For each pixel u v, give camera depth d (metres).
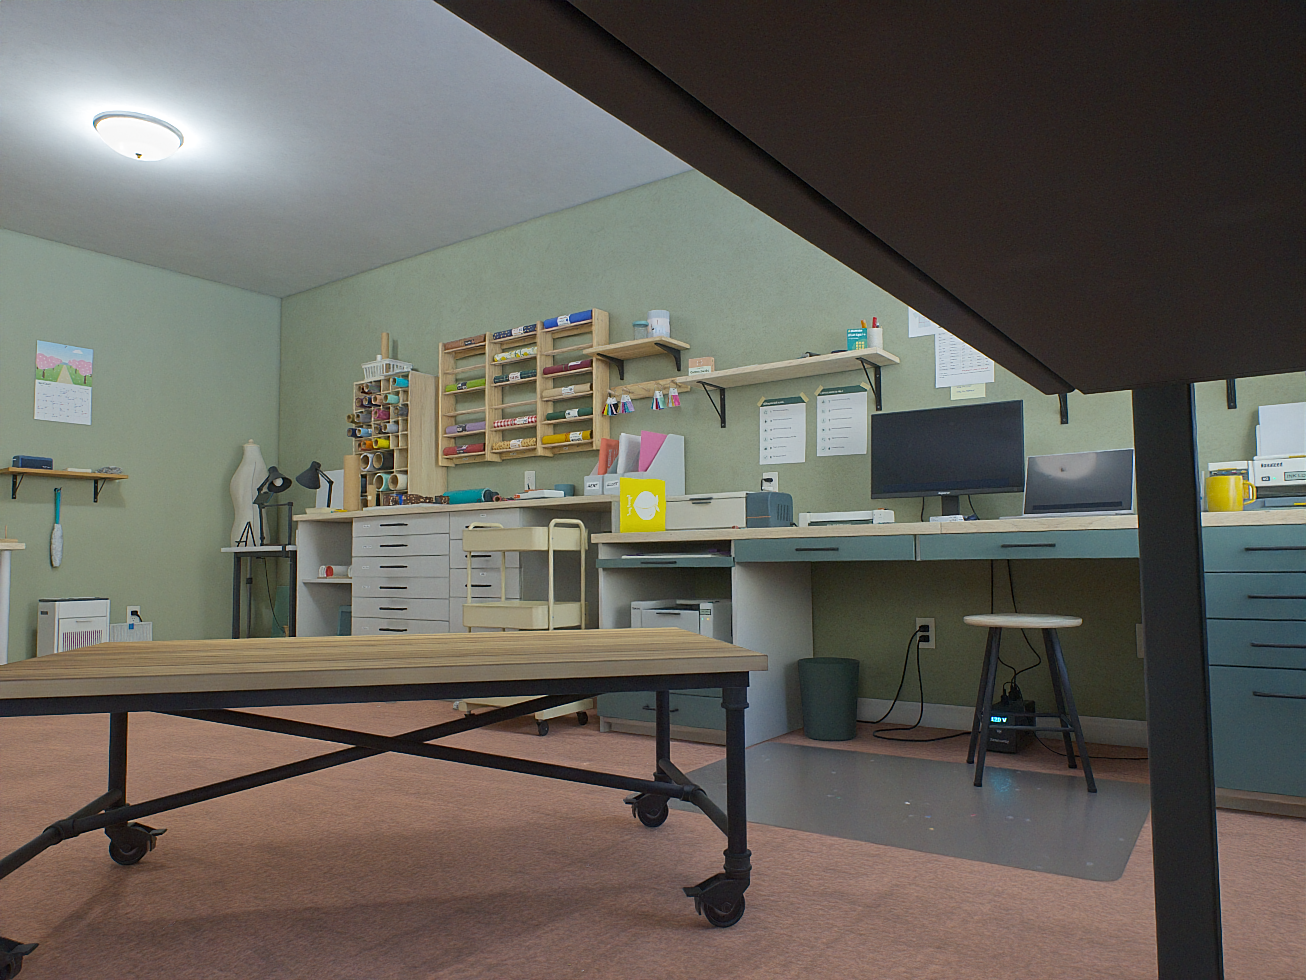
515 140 3.834
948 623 3.358
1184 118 0.165
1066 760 2.783
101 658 1.621
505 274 4.817
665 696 2.161
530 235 4.722
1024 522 2.488
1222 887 1.701
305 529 4.819
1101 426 3.086
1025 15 0.133
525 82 3.370
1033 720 3.065
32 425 4.819
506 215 4.663
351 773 2.719
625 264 4.340
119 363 5.197
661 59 0.144
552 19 0.135
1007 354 0.361
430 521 4.178
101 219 4.644
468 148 3.902
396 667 1.437
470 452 4.782
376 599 4.381
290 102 3.493
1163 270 0.253
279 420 6.001
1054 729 2.449
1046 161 0.183
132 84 3.345
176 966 1.416
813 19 0.134
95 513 5.054
